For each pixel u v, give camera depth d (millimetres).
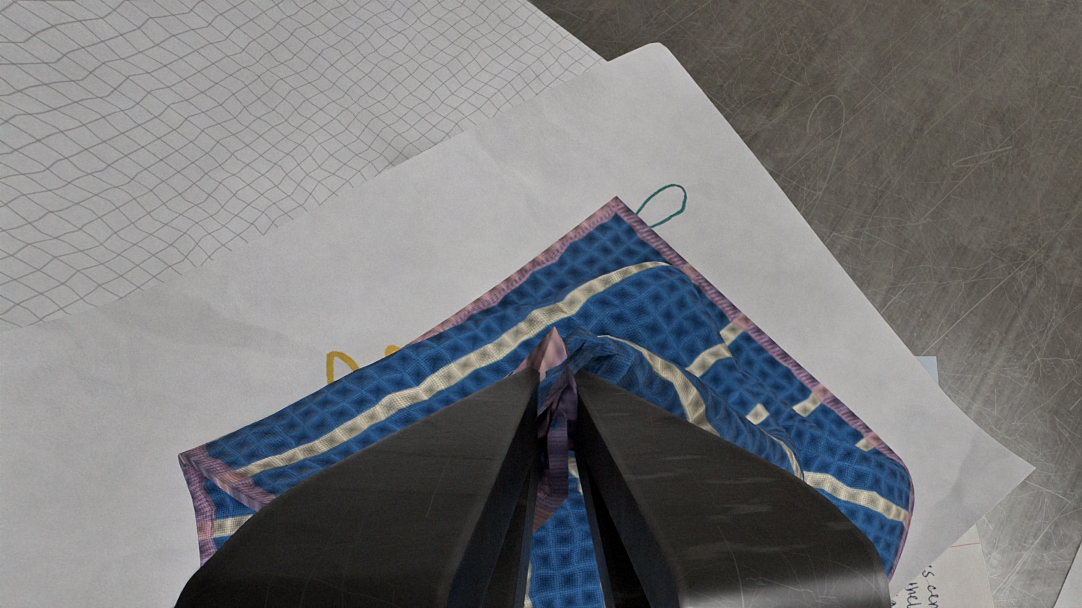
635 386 160
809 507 88
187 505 235
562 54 303
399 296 267
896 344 316
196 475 224
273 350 252
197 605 61
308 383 253
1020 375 331
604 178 296
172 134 258
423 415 233
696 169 308
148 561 228
